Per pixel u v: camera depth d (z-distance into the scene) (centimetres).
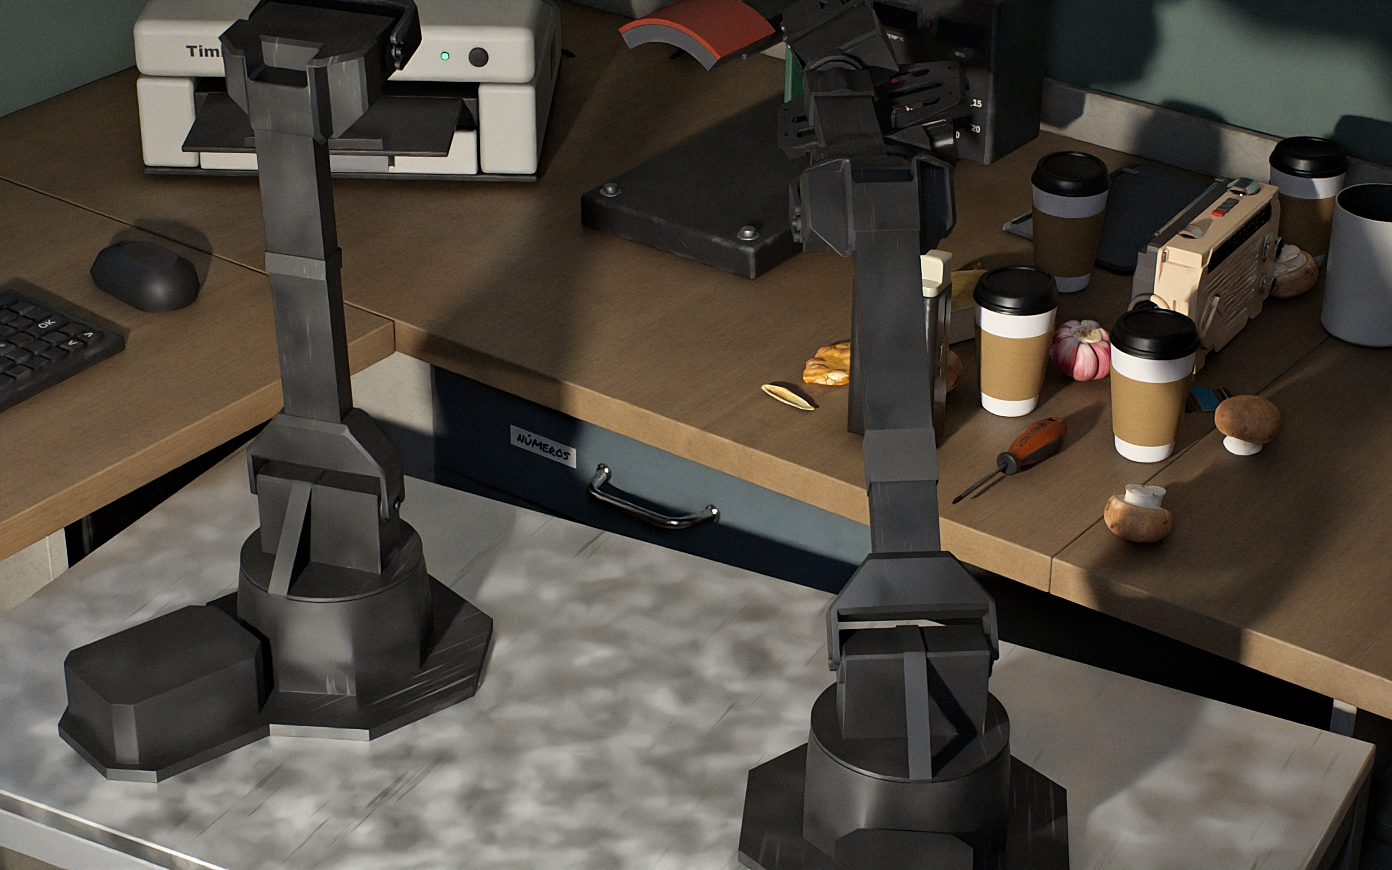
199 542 208.5
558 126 270.3
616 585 203.8
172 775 182.5
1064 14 266.0
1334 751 186.4
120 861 178.5
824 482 211.0
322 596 186.4
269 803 180.1
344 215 251.5
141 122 255.3
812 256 244.9
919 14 247.4
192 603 201.1
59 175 258.6
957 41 246.0
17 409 218.6
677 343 229.8
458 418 239.0
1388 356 229.1
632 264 243.1
